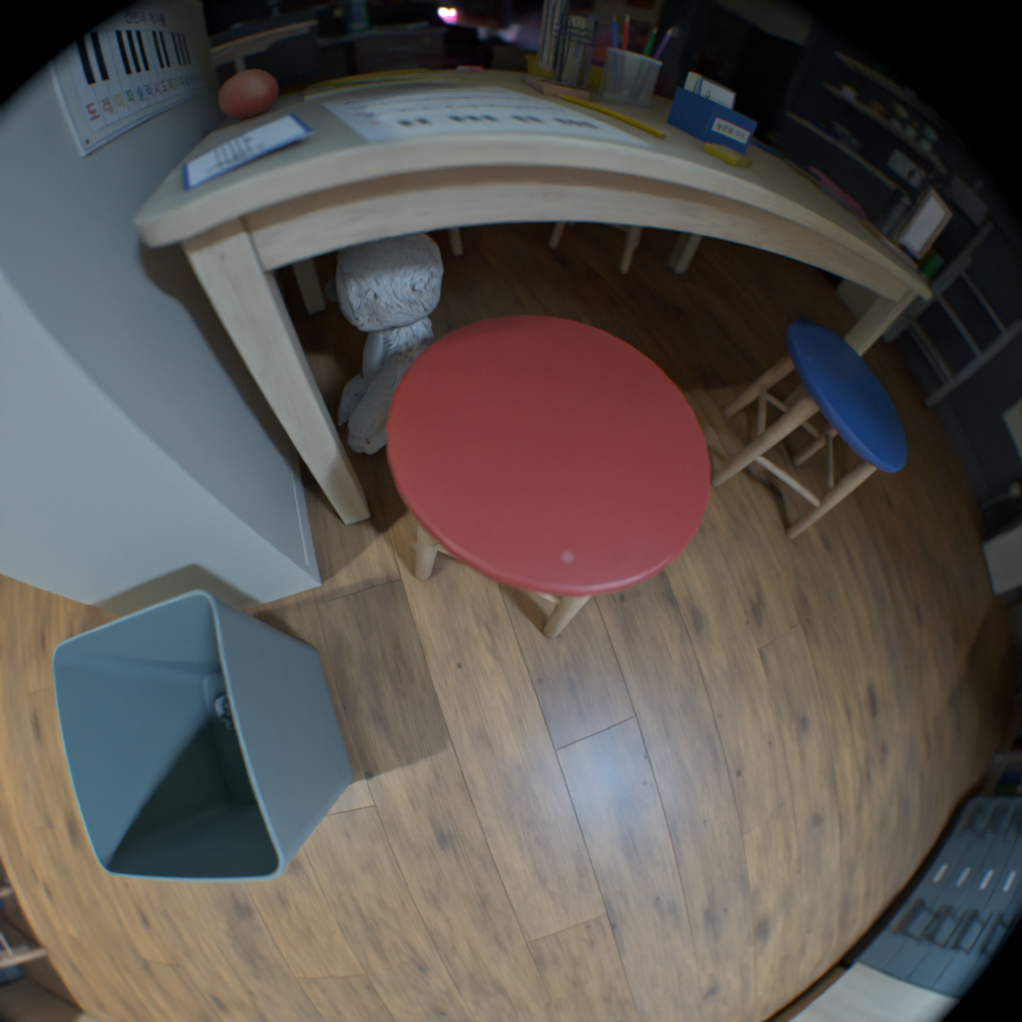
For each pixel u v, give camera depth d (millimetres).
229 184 125
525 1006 421
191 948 412
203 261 181
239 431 406
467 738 575
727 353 839
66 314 115
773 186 184
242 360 452
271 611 619
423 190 197
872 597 658
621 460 339
